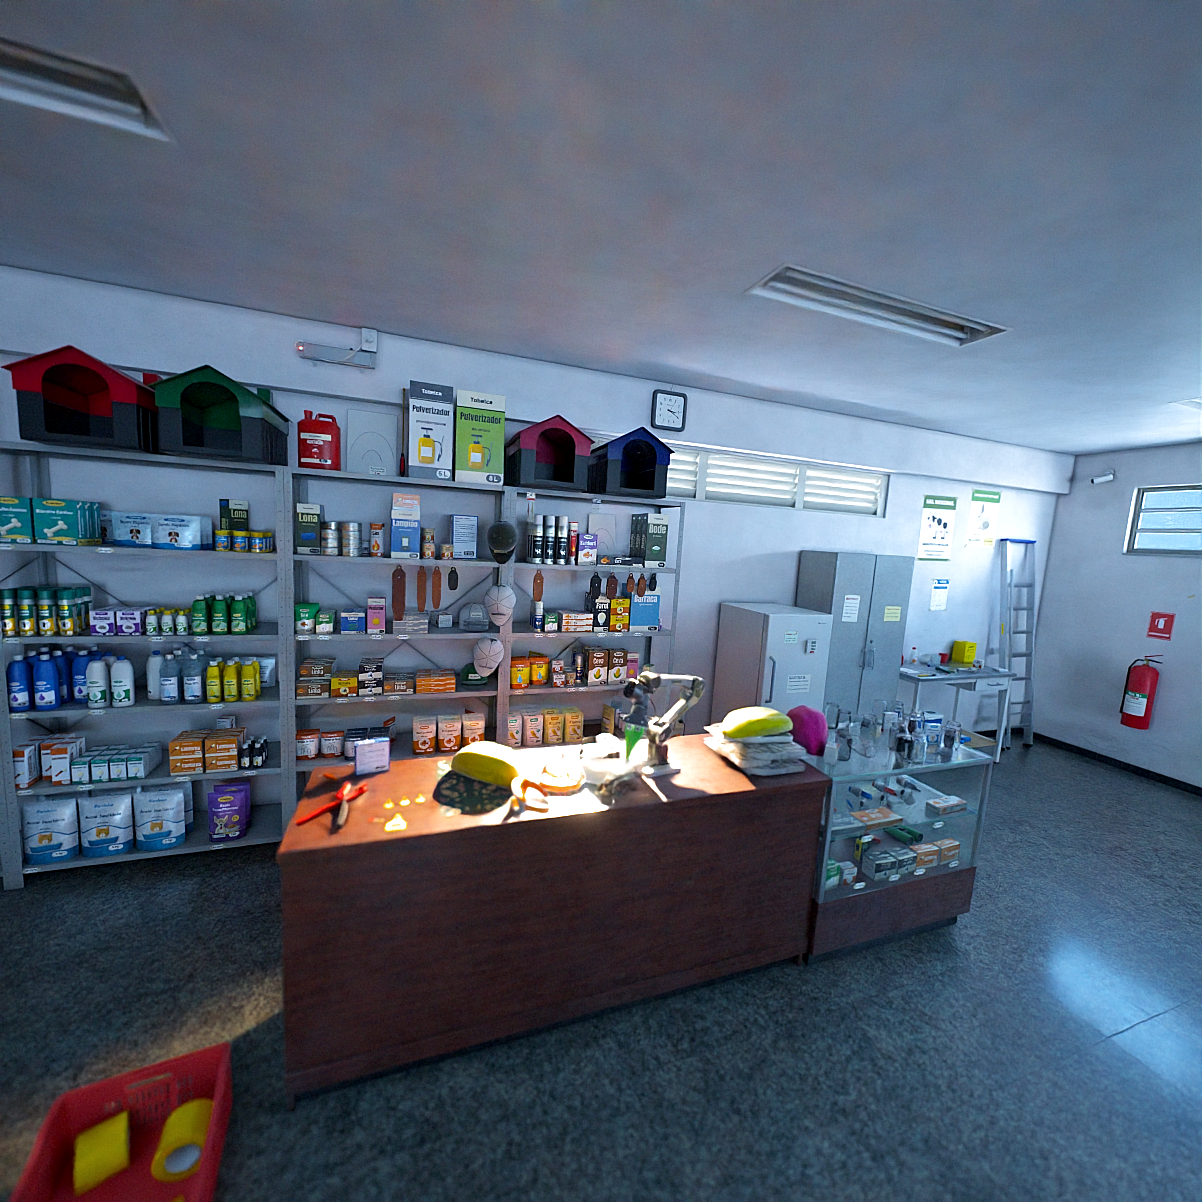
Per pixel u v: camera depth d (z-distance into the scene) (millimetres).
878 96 1230
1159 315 2205
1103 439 4392
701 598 3982
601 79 1229
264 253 2128
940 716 4491
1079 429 4117
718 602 4039
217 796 2739
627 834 1855
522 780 1805
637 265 2051
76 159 1621
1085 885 2970
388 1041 1655
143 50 1223
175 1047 1771
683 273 2091
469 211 1767
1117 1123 1706
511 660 3243
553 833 1745
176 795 2681
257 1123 1563
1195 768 4280
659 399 3518
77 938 2195
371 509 3117
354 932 1571
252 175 1647
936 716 4474
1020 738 5391
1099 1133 1673
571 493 3118
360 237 1967
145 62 1256
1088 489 4993
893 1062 1867
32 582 2632
